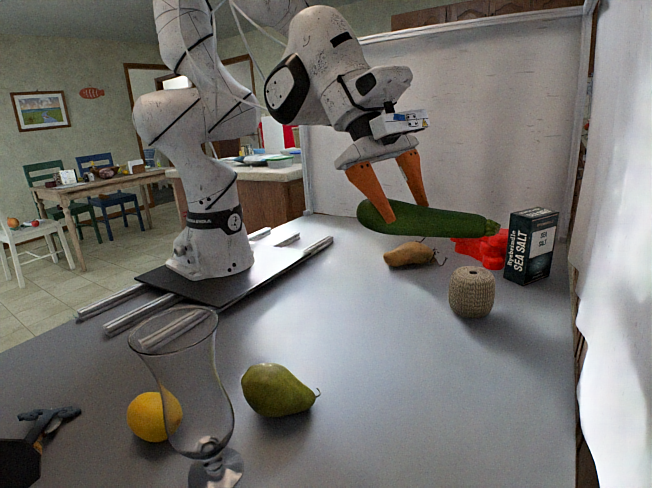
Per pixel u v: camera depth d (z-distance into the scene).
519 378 0.442
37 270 3.120
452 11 3.243
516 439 0.356
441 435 0.372
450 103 0.959
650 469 0.170
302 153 1.236
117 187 3.173
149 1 3.352
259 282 0.718
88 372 0.507
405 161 0.512
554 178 0.873
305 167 1.247
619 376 0.291
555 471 0.315
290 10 0.583
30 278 2.939
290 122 0.552
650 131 0.287
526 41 0.817
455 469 0.332
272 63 4.942
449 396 0.426
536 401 0.402
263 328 0.603
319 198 1.302
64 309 2.349
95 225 3.729
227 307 0.679
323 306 0.661
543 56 0.806
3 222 2.566
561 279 0.689
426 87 0.974
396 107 1.050
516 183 0.936
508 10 2.991
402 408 0.414
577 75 0.778
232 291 0.686
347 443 0.373
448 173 1.025
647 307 0.255
